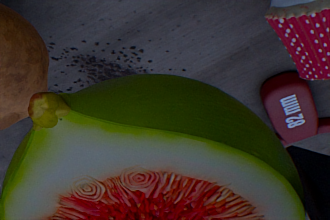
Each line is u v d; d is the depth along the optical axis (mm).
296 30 372
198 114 125
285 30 378
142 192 134
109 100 126
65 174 132
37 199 138
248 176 127
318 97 509
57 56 457
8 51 371
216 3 428
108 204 137
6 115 387
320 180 134
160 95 128
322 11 358
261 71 482
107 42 450
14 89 378
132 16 433
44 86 390
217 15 436
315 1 362
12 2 418
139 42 452
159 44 454
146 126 122
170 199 134
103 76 474
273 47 463
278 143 131
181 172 128
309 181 139
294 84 475
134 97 127
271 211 132
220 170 127
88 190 134
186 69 475
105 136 125
